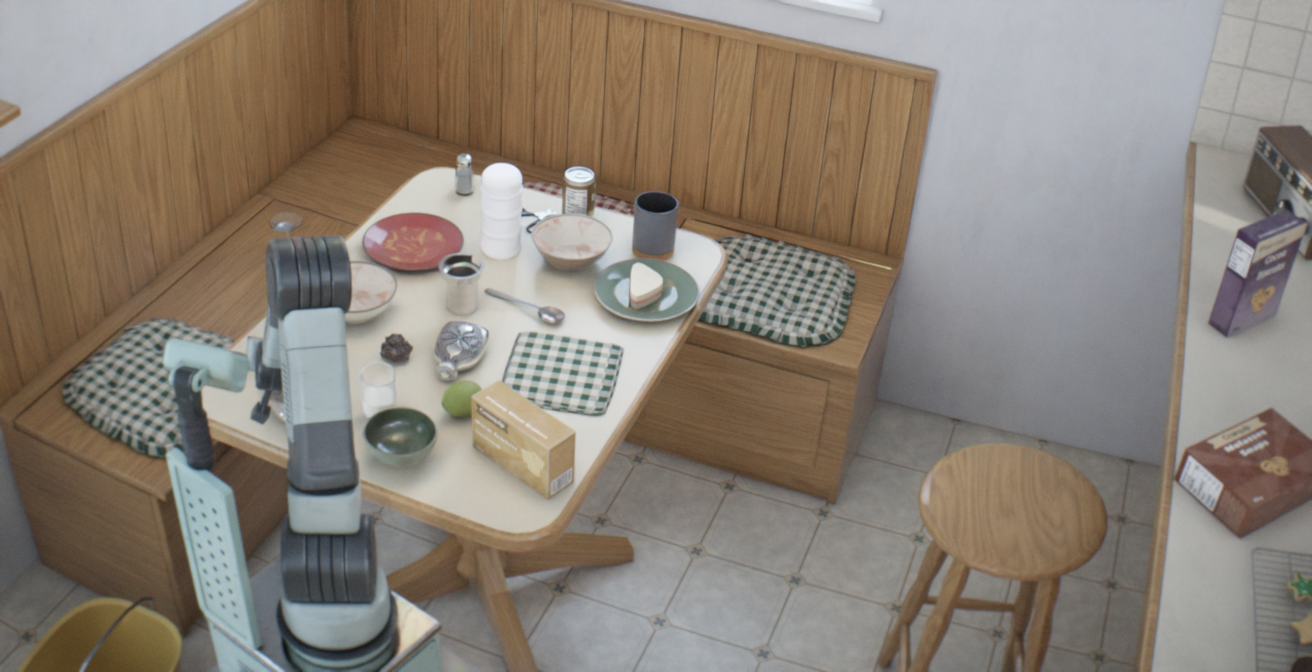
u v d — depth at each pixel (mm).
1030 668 2244
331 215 3205
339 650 1602
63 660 2221
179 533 2407
